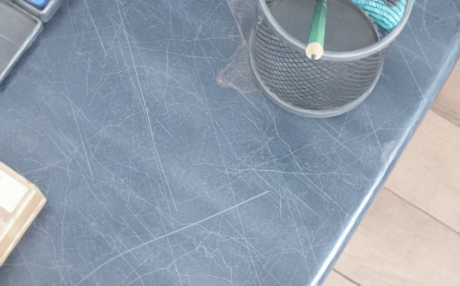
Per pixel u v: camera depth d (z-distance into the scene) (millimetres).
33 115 538
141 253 515
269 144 535
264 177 529
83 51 551
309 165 532
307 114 534
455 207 1358
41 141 534
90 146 533
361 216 529
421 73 550
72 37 553
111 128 537
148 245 517
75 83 545
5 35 550
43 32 554
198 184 528
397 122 541
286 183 529
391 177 1370
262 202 525
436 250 1339
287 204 525
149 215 522
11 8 554
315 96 541
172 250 516
